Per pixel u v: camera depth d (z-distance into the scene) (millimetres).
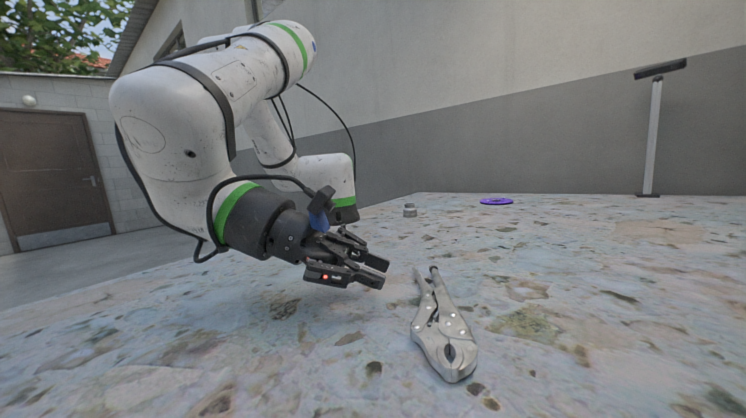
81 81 4235
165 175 305
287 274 513
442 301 343
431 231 733
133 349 321
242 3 2600
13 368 304
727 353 246
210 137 308
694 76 917
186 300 438
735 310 305
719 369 230
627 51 1008
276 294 434
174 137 279
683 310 312
